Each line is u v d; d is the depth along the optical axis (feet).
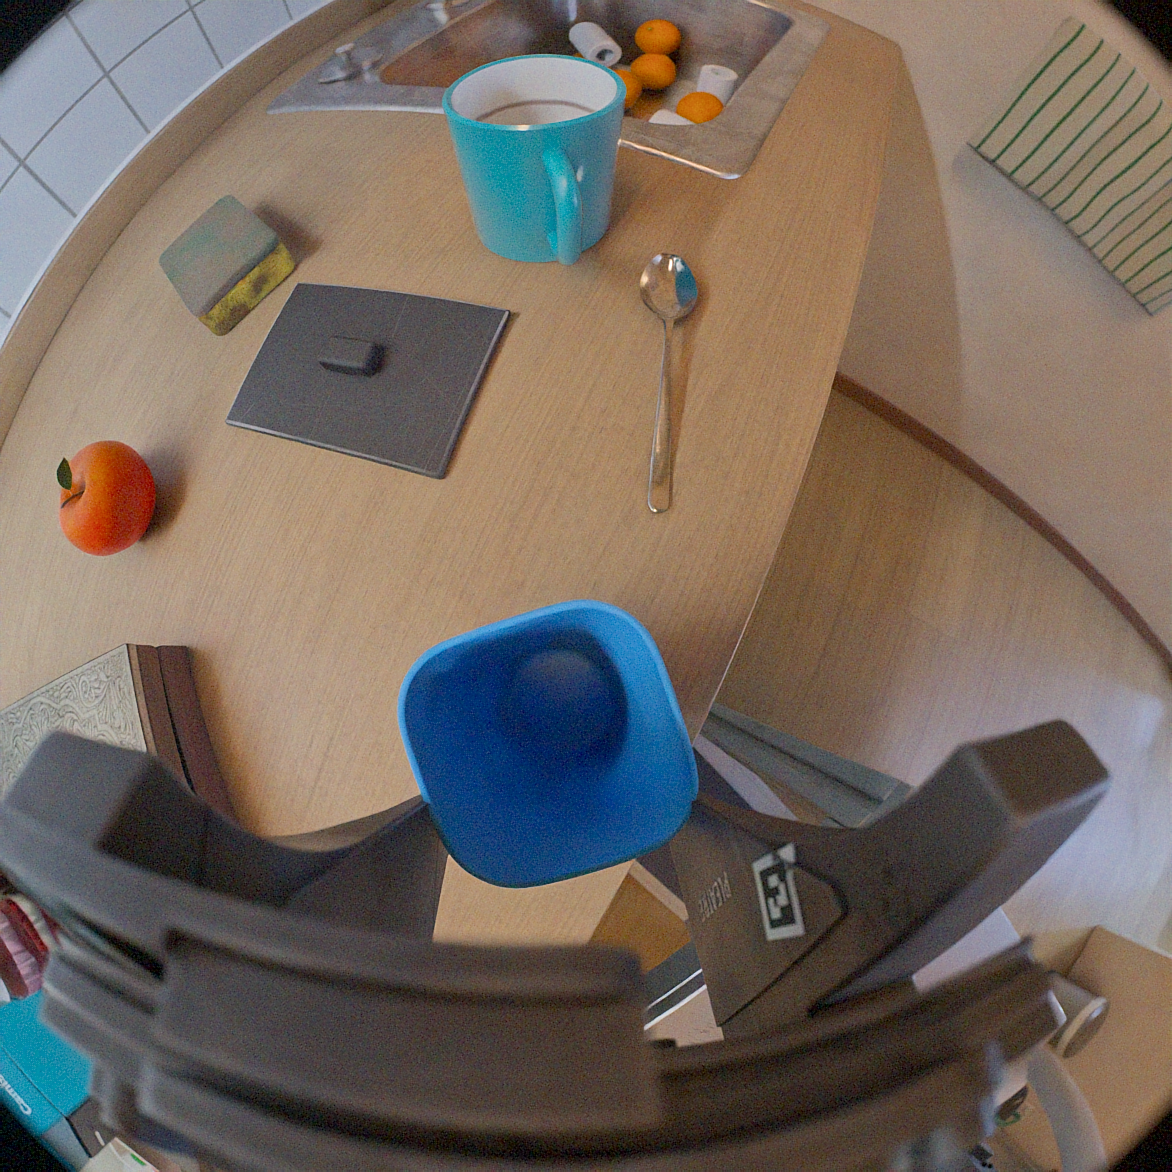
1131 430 2.068
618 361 0.753
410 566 0.712
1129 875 3.479
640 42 1.262
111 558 0.696
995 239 1.745
